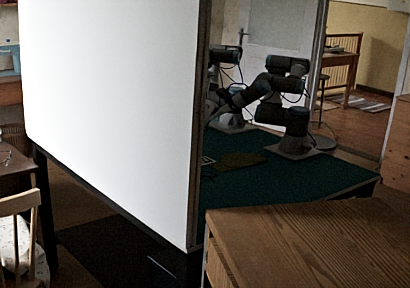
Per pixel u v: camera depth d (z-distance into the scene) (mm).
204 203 1538
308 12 4175
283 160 1931
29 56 1839
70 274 2368
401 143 3422
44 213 2221
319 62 4402
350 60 5498
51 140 1846
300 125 1940
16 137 3802
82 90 1527
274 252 1046
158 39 1142
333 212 1241
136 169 1372
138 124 1304
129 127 1346
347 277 964
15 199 1397
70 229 2380
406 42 3621
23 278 1655
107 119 1437
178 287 1388
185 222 1241
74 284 2292
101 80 1411
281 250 1055
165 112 1192
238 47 2227
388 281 952
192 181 1193
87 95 1506
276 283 936
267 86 1713
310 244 1084
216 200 1563
